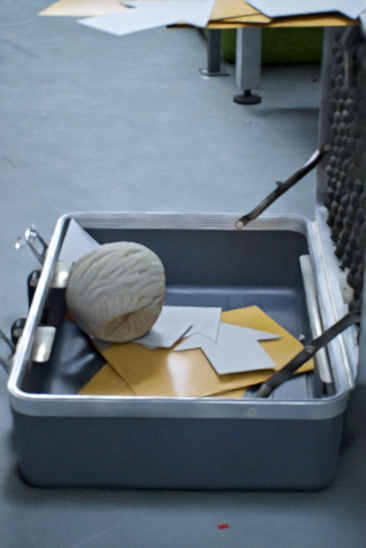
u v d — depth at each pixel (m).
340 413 1.057
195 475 1.080
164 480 1.083
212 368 1.278
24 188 1.823
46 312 1.239
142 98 2.275
